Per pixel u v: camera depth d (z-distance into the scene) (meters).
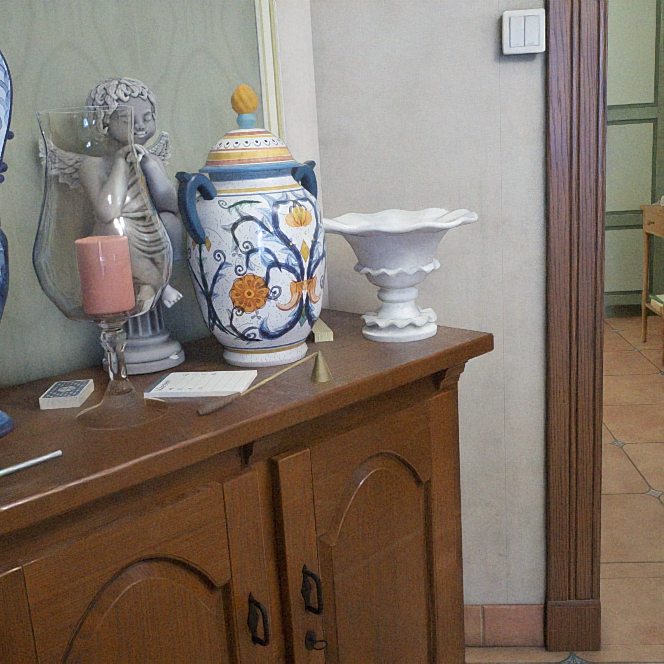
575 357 1.777
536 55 1.656
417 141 1.713
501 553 1.916
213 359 1.396
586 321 1.758
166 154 1.404
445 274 1.774
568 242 1.719
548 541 1.881
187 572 1.086
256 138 1.270
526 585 1.930
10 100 1.043
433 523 1.446
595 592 1.904
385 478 1.339
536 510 1.884
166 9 1.440
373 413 1.329
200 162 1.528
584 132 1.668
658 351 4.375
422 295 1.788
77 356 1.401
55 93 1.318
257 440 1.121
